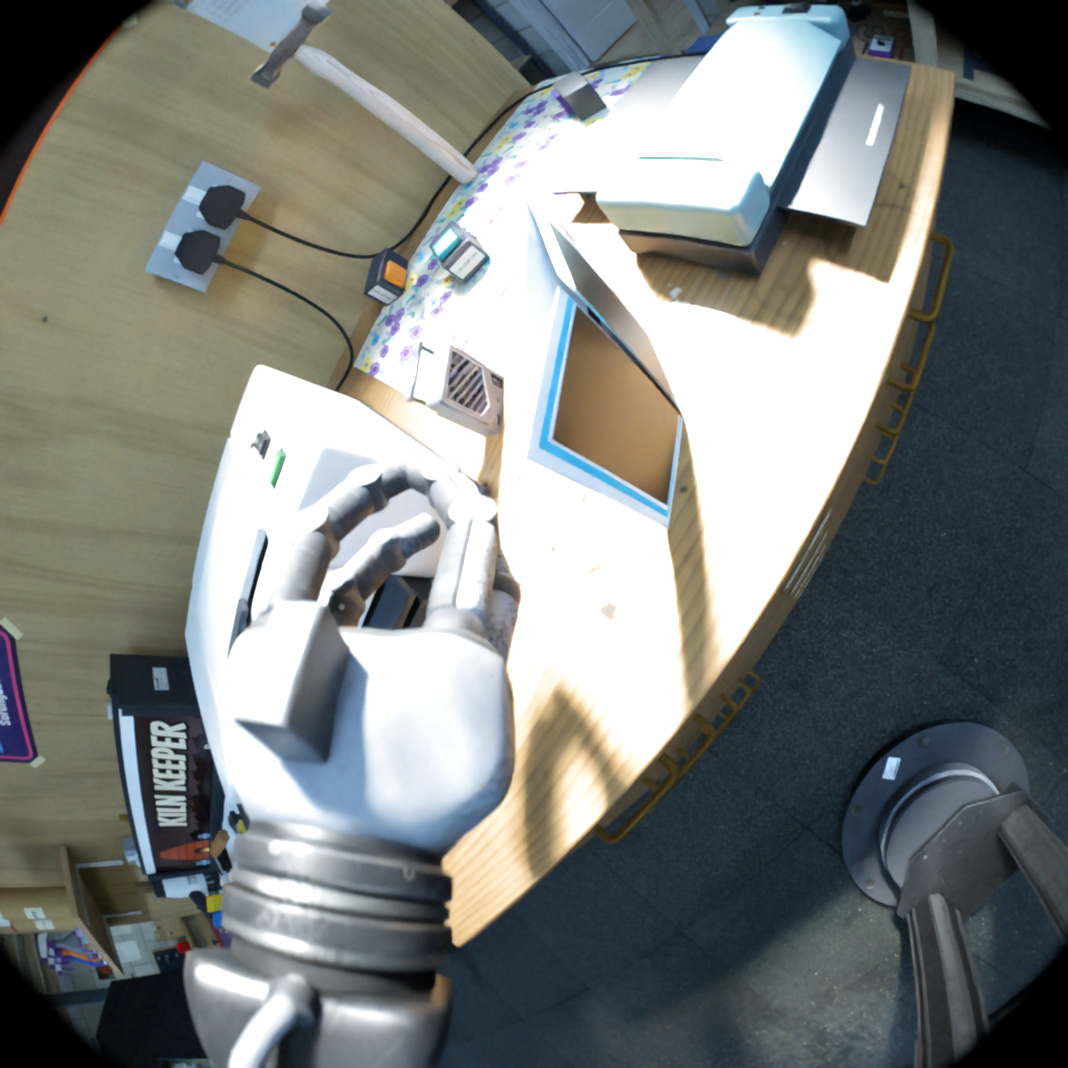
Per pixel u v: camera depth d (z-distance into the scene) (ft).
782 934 2.385
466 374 1.074
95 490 1.300
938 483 2.324
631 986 3.013
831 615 2.769
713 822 3.023
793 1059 1.761
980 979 1.067
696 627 0.768
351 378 1.737
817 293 0.666
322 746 0.265
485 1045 3.858
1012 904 1.206
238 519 1.004
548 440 0.488
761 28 0.492
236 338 1.486
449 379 1.008
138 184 0.808
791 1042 1.872
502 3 3.760
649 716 0.796
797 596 2.251
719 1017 2.394
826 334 0.656
